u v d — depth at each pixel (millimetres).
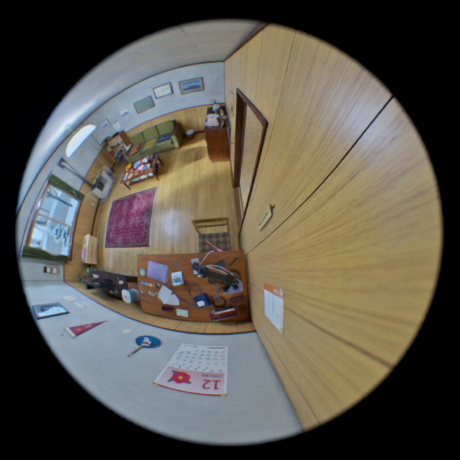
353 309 103
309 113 143
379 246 76
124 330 616
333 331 131
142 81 774
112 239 2264
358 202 114
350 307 112
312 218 262
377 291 66
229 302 1338
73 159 1002
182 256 1473
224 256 1475
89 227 2167
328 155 154
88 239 1811
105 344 298
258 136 3054
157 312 1272
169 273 1418
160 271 1417
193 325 1147
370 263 91
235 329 1050
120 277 1600
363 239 109
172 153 2885
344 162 121
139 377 192
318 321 195
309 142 196
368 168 75
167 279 1398
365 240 105
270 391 194
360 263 113
